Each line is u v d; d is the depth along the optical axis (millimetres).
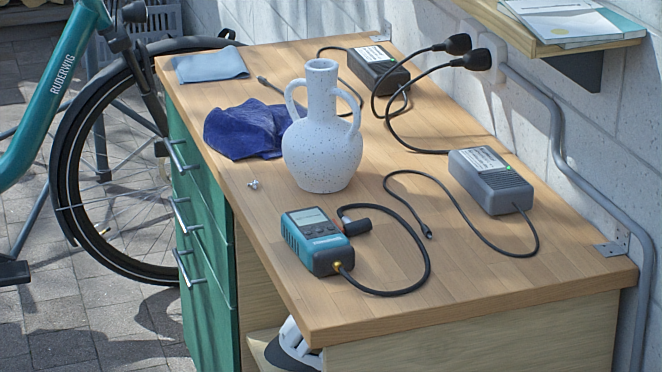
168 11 4860
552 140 1984
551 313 1816
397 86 2404
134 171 4022
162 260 3309
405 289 1739
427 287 1758
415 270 1802
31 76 4808
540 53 1667
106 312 3244
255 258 2247
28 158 3014
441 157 2154
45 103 2967
